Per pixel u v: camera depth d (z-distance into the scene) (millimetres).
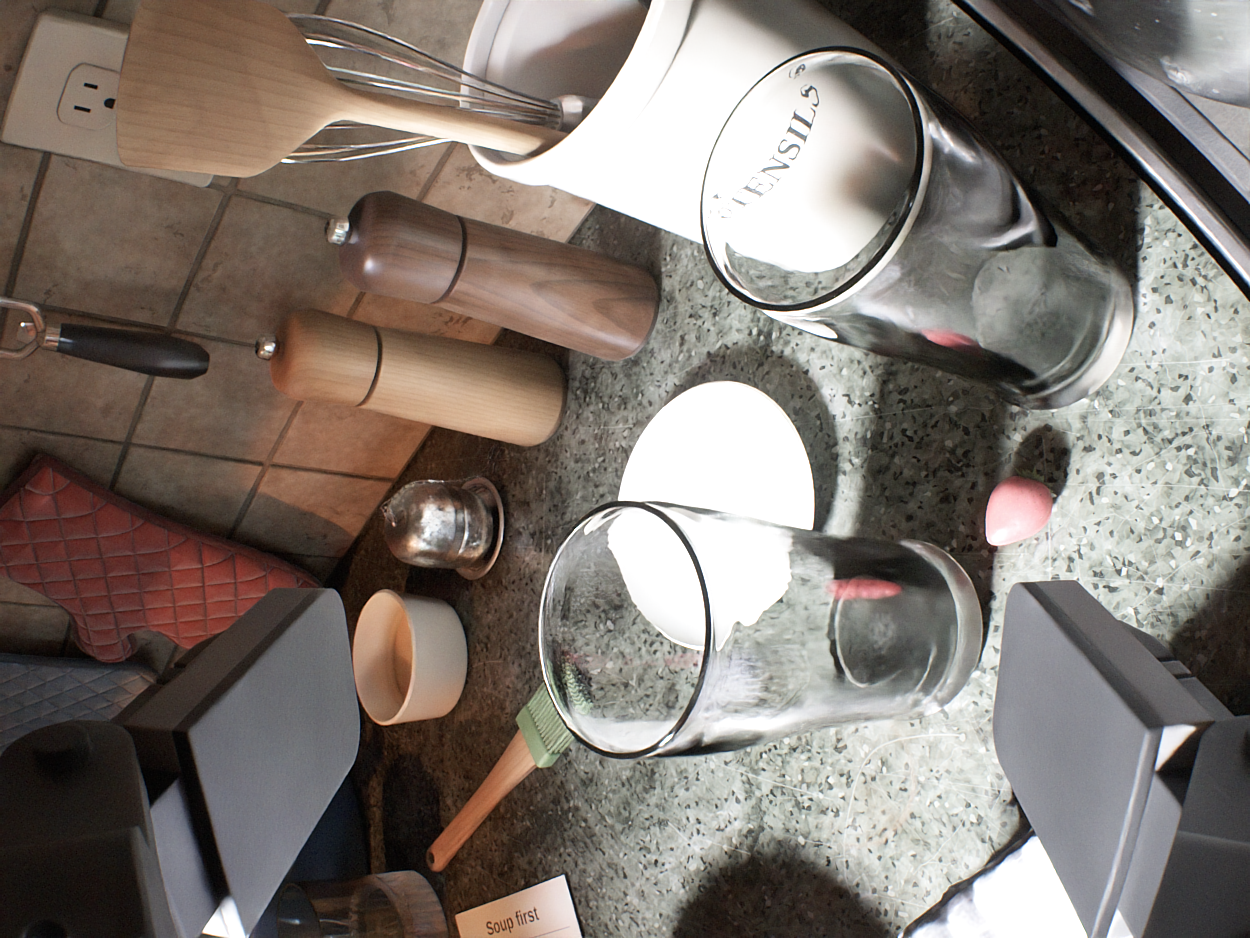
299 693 93
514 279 451
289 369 460
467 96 351
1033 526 319
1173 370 300
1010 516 320
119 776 60
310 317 464
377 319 569
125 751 64
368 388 485
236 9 257
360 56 426
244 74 261
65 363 496
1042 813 86
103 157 392
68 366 499
